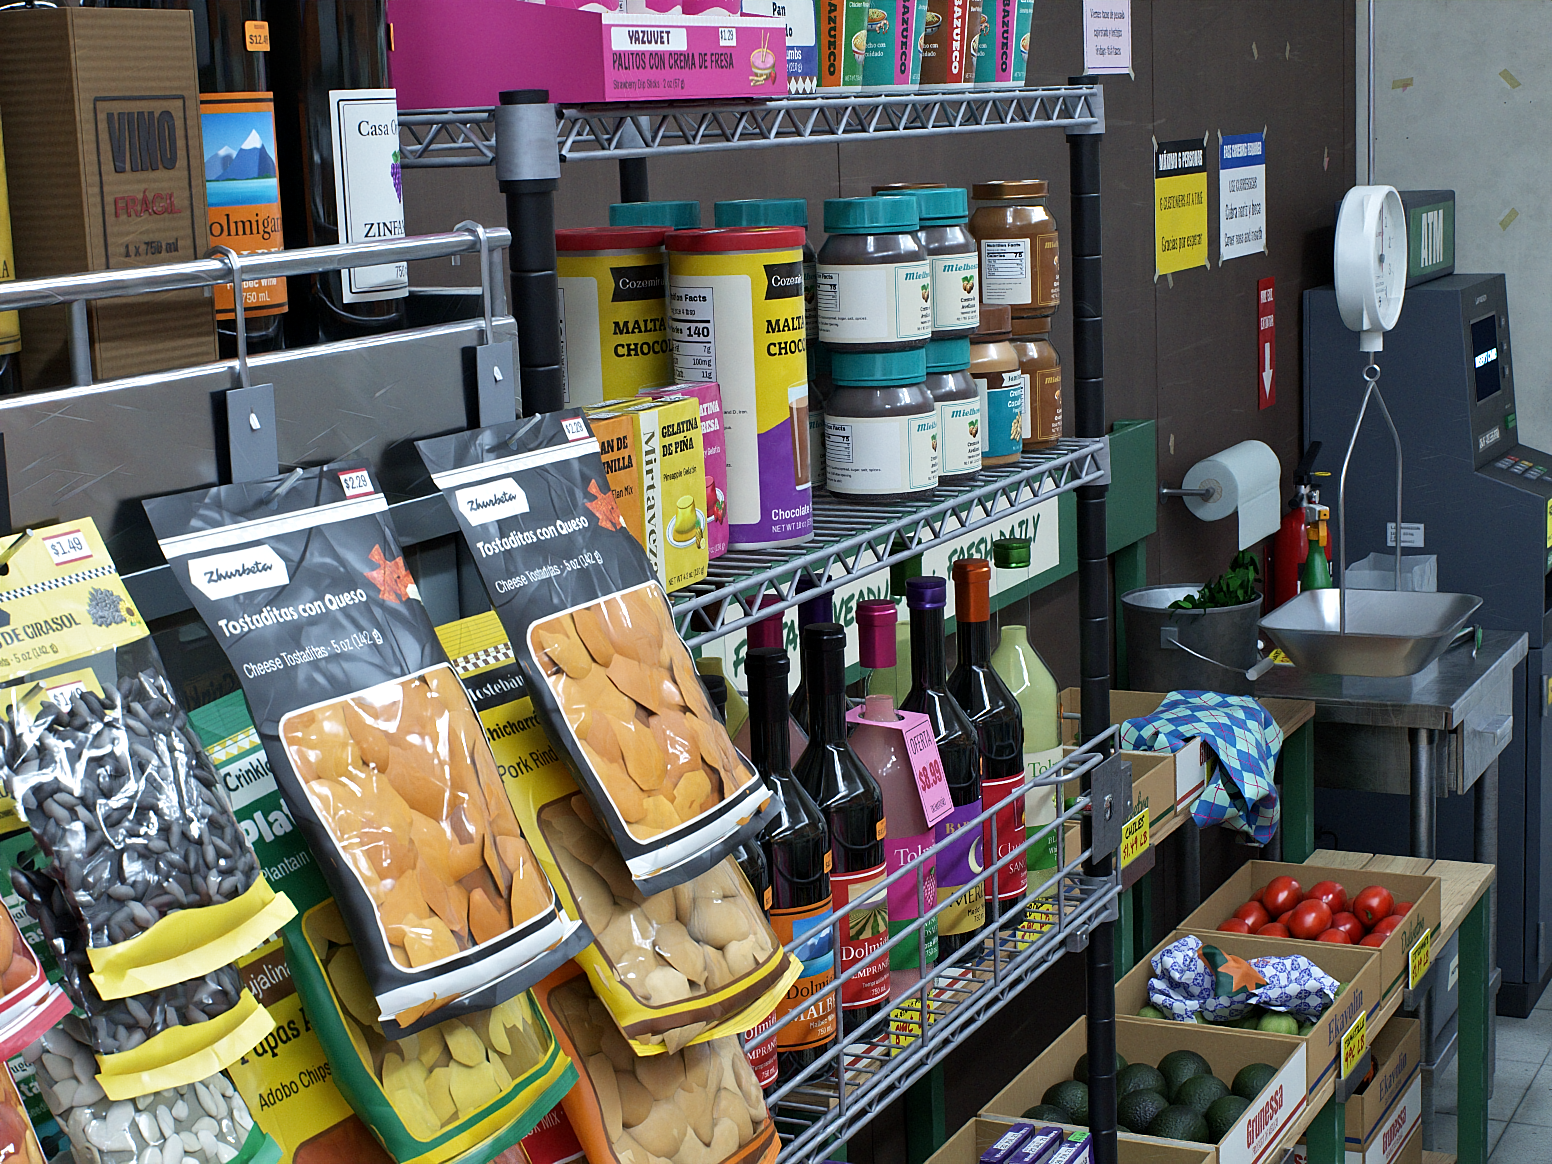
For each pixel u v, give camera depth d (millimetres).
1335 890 3742
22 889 976
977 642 2136
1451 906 3922
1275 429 5086
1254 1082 3095
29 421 1039
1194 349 4611
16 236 1113
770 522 1743
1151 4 4330
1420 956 3634
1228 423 4810
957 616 2140
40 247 1110
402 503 1269
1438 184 5476
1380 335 3891
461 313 1361
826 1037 1842
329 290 1291
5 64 1100
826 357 2020
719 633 1619
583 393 1770
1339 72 5391
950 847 2056
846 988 1904
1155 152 4371
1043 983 4072
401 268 1318
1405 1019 4113
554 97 1447
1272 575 5092
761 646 2011
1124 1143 2879
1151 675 4044
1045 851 2230
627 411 1566
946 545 3488
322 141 1278
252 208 1217
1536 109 5365
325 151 1280
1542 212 5395
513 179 1417
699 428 1628
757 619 1665
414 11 1474
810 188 3222
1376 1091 3870
